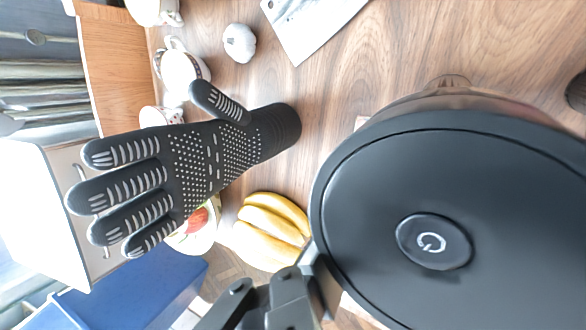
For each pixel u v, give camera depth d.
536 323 0.078
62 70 1.344
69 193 0.225
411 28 0.366
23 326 1.506
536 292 0.075
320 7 0.403
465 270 0.082
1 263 1.521
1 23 1.299
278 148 0.432
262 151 0.401
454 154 0.073
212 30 0.513
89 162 0.226
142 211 0.268
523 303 0.078
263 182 0.572
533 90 0.334
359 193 0.089
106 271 0.909
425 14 0.355
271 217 0.511
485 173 0.071
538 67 0.327
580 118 0.326
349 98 0.429
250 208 0.536
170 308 1.838
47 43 1.430
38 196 0.807
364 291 0.100
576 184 0.065
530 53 0.326
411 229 0.085
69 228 0.788
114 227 0.249
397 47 0.379
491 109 0.070
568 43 0.312
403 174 0.080
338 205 0.094
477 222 0.076
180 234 0.678
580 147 0.062
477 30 0.339
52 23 1.430
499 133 0.067
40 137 0.876
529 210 0.070
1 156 0.822
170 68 0.536
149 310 1.698
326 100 0.447
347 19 0.391
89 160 0.226
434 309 0.090
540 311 0.076
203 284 2.196
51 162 0.756
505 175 0.070
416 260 0.087
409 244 0.087
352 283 0.102
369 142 0.082
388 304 0.097
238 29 0.444
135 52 0.627
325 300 0.101
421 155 0.076
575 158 0.063
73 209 0.225
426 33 0.360
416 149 0.076
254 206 0.537
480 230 0.077
